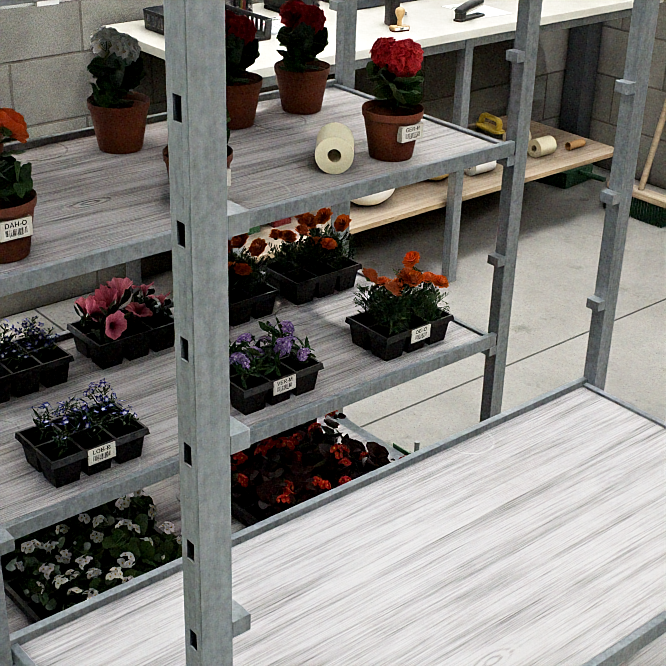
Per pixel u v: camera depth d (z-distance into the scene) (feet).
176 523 9.137
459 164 7.810
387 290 8.385
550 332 13.541
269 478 8.996
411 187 14.681
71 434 7.081
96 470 7.077
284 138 8.155
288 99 8.597
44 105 12.879
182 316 3.394
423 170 7.614
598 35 17.828
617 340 13.412
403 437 11.500
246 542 6.539
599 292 7.897
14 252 6.207
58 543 8.317
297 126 8.396
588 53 17.829
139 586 6.158
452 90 16.792
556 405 7.928
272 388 7.749
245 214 3.338
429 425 11.706
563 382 12.534
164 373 8.163
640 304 14.252
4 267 6.182
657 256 15.538
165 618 5.978
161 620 5.964
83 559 7.995
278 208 6.952
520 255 15.445
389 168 7.679
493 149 7.972
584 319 13.856
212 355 3.446
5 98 12.565
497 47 17.065
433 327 8.528
